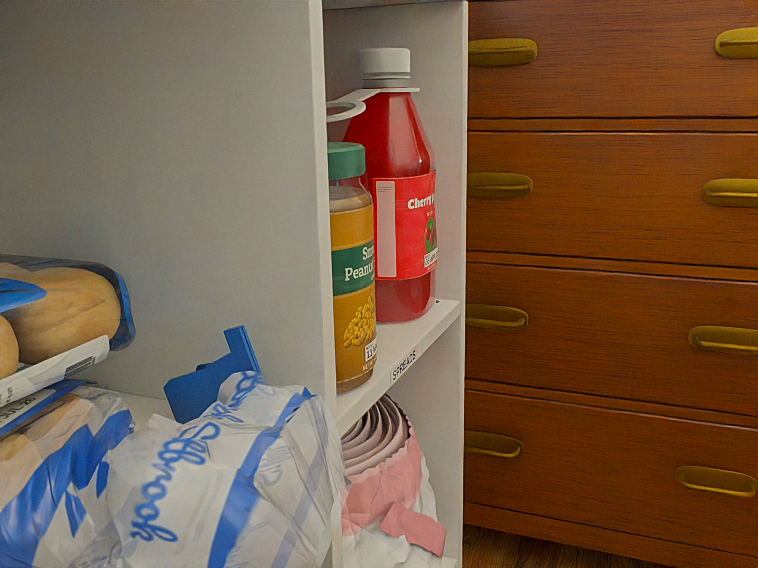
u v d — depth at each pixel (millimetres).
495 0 1045
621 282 1055
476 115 1077
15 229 507
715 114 955
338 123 715
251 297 443
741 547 1083
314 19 389
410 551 584
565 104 1025
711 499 1082
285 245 425
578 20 991
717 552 1101
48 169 481
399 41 671
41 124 474
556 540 1202
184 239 452
